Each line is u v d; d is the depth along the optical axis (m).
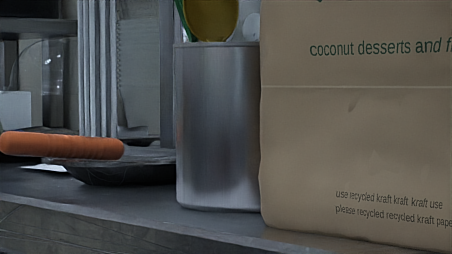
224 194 0.664
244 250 0.565
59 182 0.868
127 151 0.862
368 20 0.545
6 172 0.963
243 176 0.661
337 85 0.562
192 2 0.665
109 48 1.027
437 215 0.513
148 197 0.756
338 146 0.562
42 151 0.817
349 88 0.557
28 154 0.814
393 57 0.533
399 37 0.531
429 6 0.515
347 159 0.557
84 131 1.035
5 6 1.391
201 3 0.668
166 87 1.034
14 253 0.773
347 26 0.555
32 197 0.759
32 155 0.817
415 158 0.524
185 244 0.606
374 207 0.541
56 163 0.825
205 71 0.666
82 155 0.838
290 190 0.585
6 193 0.786
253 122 0.660
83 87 1.033
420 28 0.519
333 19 0.563
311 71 0.575
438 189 0.514
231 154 0.662
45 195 0.772
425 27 0.517
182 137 0.683
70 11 1.773
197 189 0.673
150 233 0.633
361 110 0.550
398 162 0.534
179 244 0.610
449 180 0.509
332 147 0.565
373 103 0.545
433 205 0.515
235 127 0.661
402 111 0.531
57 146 0.823
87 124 1.027
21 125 1.425
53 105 1.771
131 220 0.652
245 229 0.594
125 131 1.153
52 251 0.725
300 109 0.581
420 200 0.521
